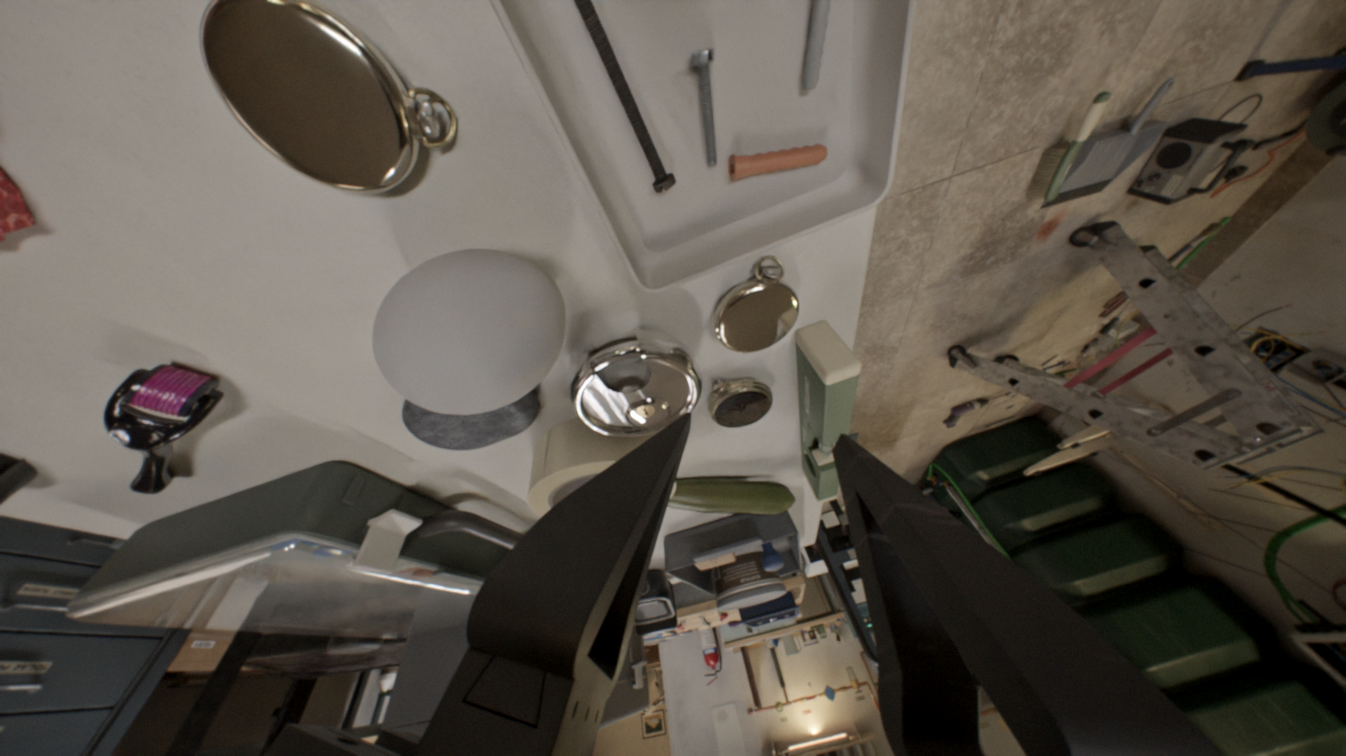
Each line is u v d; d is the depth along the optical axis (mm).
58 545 812
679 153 122
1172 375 1578
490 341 103
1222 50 785
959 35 678
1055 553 1816
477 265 105
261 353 150
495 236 134
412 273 105
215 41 76
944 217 1004
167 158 97
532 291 111
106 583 189
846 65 111
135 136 92
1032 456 2181
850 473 99
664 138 118
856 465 95
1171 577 1654
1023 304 1395
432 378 102
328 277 132
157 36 80
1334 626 1174
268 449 196
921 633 72
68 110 85
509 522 330
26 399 142
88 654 801
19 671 710
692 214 140
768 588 502
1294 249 1129
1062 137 882
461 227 129
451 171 115
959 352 1471
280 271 127
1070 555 1790
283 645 781
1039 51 723
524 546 58
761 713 2607
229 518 198
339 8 84
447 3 87
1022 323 1497
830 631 2834
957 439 2411
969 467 2259
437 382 103
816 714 2515
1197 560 1682
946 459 2417
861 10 101
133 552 203
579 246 144
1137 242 1249
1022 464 2184
